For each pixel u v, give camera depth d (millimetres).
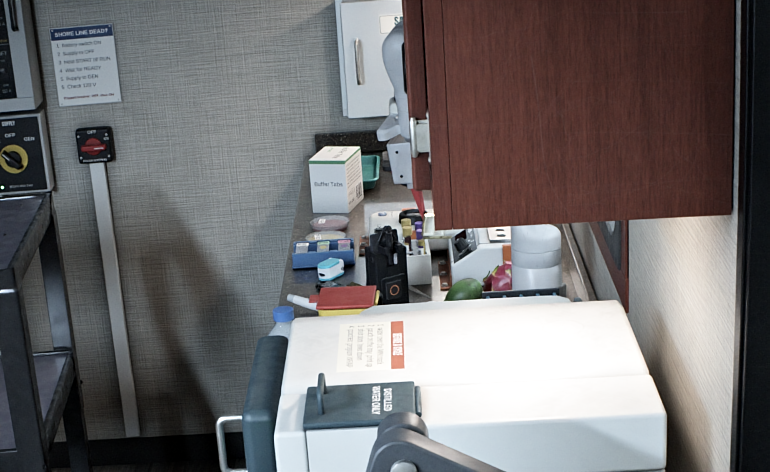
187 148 4288
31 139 4227
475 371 1922
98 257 4434
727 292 1683
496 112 1591
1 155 4220
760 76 1467
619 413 1778
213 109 4238
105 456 4699
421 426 1542
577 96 1580
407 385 1876
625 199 1623
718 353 1756
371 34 4023
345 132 4236
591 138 1597
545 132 1597
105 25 4146
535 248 2809
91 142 4246
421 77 1597
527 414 1795
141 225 4388
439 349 1998
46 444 3229
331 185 3718
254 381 2019
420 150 1623
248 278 4442
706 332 1823
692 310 1909
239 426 4639
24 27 4059
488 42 1560
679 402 2047
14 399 3135
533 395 1843
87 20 4147
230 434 4650
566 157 1607
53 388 3498
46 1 4129
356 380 1926
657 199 1622
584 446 1791
